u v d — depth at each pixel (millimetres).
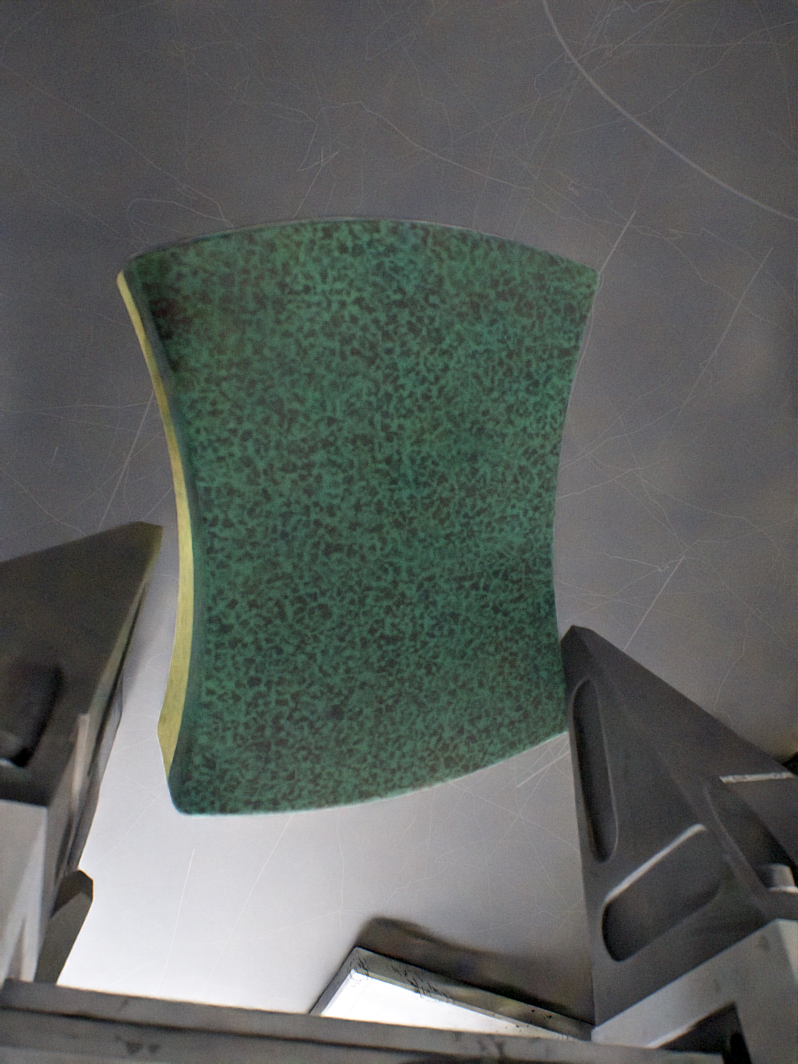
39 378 259
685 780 104
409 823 335
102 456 269
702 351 254
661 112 226
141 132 229
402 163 232
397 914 357
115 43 220
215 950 367
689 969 91
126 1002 70
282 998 381
